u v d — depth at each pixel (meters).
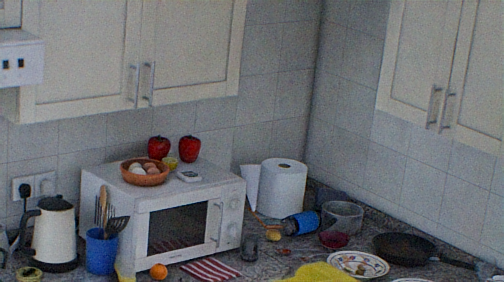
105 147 4.028
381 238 4.171
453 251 4.109
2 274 3.700
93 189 3.866
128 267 3.638
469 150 3.976
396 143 4.250
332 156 4.544
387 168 4.314
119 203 3.752
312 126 4.601
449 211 4.109
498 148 3.466
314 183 4.636
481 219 3.996
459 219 4.079
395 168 4.281
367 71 4.292
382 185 4.354
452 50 3.530
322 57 4.471
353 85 4.367
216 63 3.760
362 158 4.411
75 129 3.917
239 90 4.313
